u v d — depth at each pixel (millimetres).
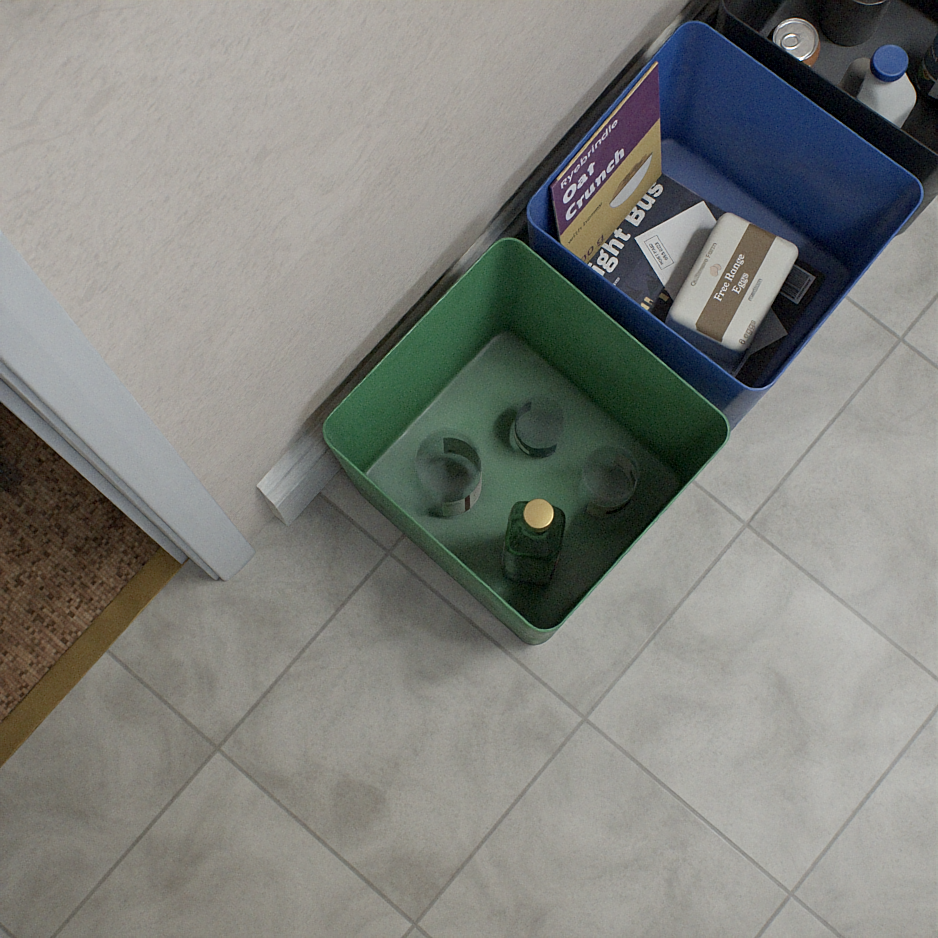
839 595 1934
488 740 1902
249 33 1023
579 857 1873
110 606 1935
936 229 2029
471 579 1726
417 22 1245
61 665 1920
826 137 1811
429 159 1502
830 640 1923
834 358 1995
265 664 1922
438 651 1924
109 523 1959
